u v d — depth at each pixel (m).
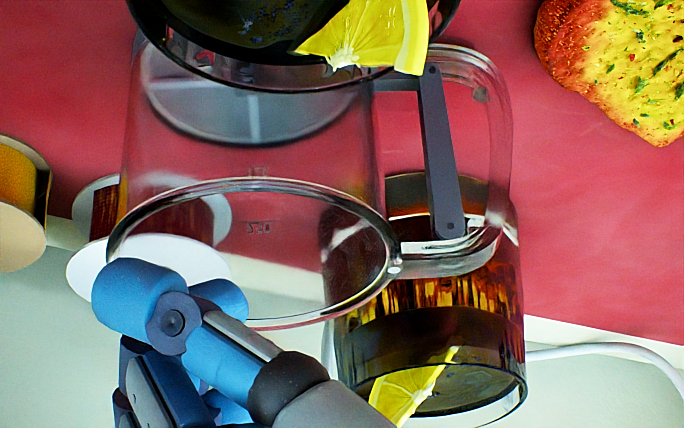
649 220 0.527
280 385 0.229
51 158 0.458
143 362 0.252
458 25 0.402
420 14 0.250
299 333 0.590
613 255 0.554
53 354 0.516
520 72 0.427
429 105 0.391
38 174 0.464
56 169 0.464
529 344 0.665
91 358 0.525
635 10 0.378
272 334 0.582
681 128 0.440
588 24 0.385
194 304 0.240
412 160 0.474
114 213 0.465
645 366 0.705
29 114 0.431
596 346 0.634
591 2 0.374
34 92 0.420
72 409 0.507
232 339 0.236
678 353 0.664
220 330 0.238
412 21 0.250
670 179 0.497
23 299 0.523
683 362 0.676
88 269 0.473
